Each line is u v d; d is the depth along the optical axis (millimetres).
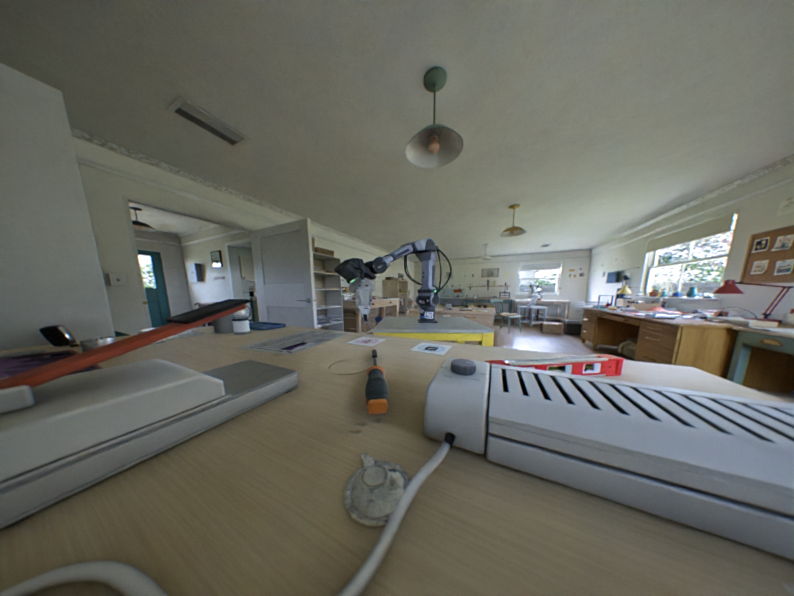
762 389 1376
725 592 90
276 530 115
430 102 1133
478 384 182
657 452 116
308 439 186
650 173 1814
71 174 567
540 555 103
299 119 1241
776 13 774
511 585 93
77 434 133
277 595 90
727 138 1403
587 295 4981
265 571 98
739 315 1755
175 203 1756
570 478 135
